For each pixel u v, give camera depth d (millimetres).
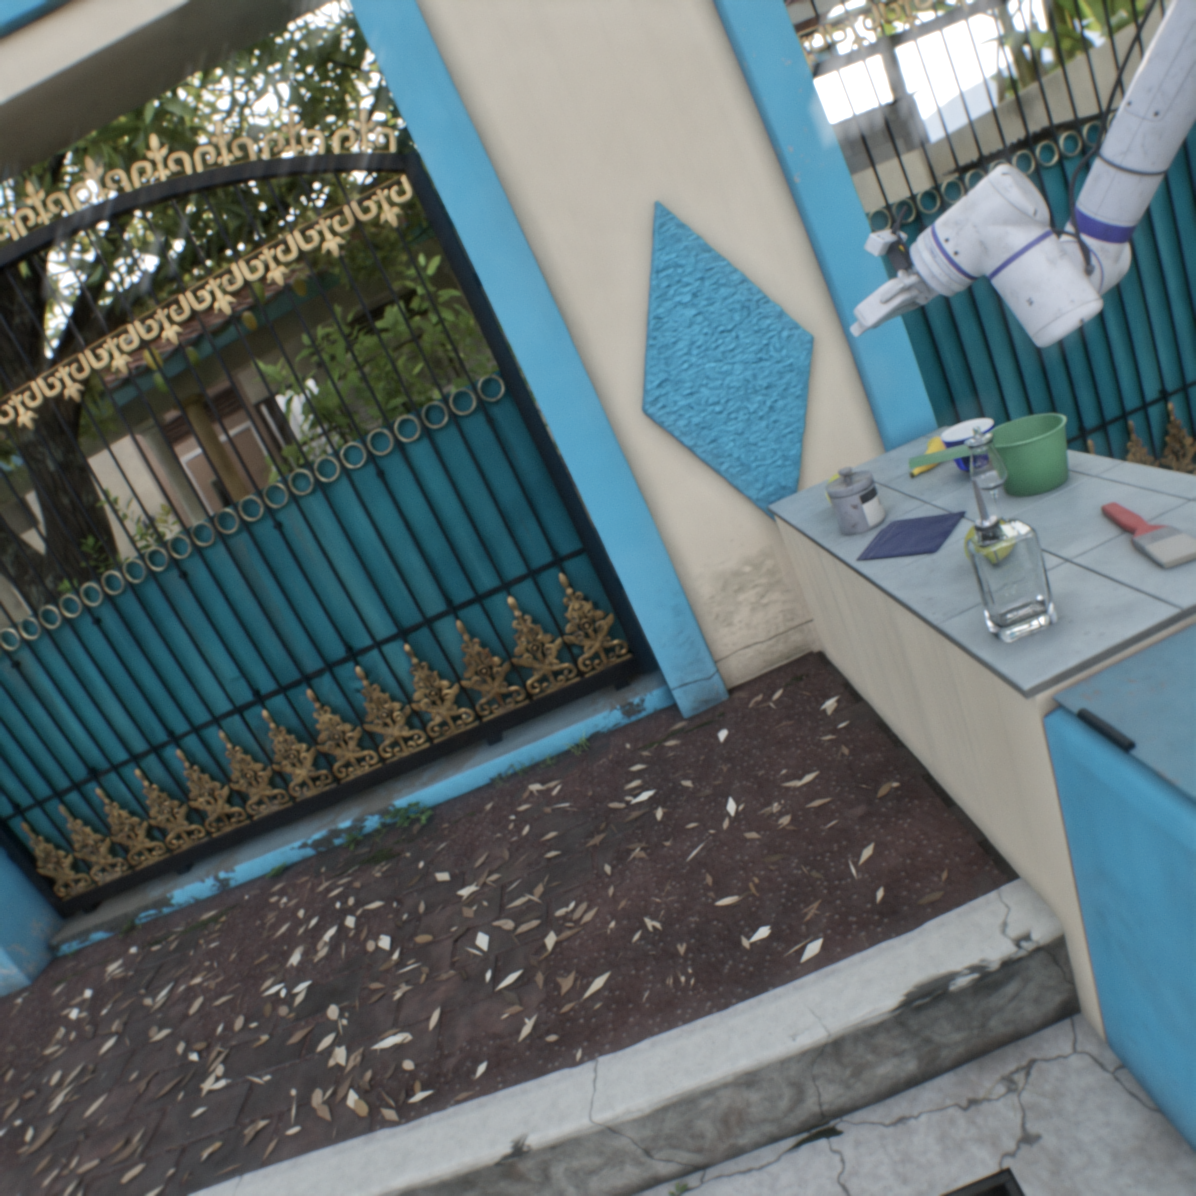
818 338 1636
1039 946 904
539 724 2031
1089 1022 931
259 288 3514
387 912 1590
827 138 1465
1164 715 618
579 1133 938
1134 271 2043
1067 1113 847
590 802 1670
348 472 1825
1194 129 1932
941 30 1803
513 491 1873
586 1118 937
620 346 1613
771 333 1597
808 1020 939
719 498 1727
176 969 1711
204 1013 1497
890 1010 911
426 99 1393
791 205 1548
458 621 1929
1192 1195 732
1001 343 2080
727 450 1664
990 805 1012
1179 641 692
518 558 1923
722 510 1736
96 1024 1622
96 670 1925
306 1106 1144
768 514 1729
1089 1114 835
